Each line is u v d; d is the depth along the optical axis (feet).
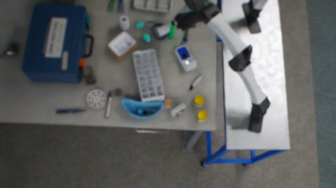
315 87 9.048
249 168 8.115
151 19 5.397
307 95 8.930
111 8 5.247
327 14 9.673
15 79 4.631
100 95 4.926
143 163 7.472
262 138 5.570
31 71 4.345
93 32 5.094
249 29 5.890
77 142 7.159
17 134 6.817
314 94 8.996
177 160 7.691
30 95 4.657
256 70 5.779
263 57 5.865
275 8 6.141
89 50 4.860
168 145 7.700
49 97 4.732
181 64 5.389
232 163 8.026
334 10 9.781
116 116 4.959
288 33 9.154
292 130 8.613
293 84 8.879
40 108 4.667
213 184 7.809
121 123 4.961
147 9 5.349
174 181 7.583
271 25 6.041
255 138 5.537
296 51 9.107
